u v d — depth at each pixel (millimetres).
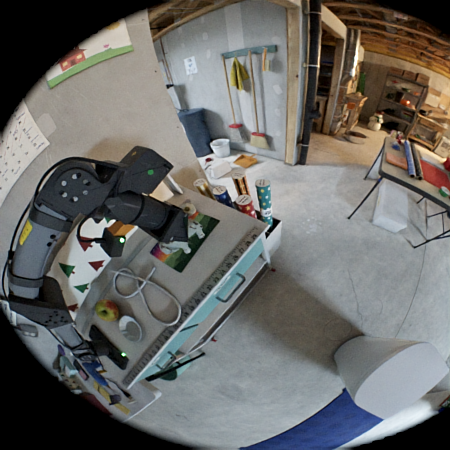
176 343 296
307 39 462
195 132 1683
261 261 780
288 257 1227
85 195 97
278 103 1193
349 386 309
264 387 592
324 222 1399
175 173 632
